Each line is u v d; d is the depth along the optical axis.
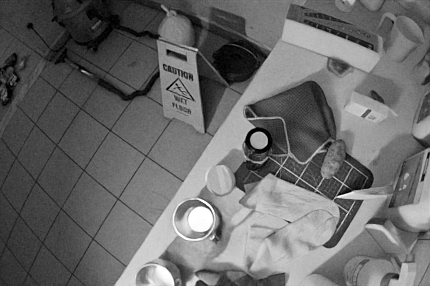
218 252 0.617
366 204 0.612
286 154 0.659
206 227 0.634
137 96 1.733
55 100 1.798
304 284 0.545
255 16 1.438
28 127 1.767
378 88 0.689
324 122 0.661
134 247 1.483
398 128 0.653
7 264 1.493
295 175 0.646
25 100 1.838
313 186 0.635
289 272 0.589
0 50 2.066
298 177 0.645
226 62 1.601
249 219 0.632
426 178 0.443
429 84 0.678
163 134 1.648
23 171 1.675
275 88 0.713
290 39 0.723
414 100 0.669
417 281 0.453
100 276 1.446
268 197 0.627
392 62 0.707
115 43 1.873
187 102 1.431
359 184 0.624
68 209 1.574
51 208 1.584
